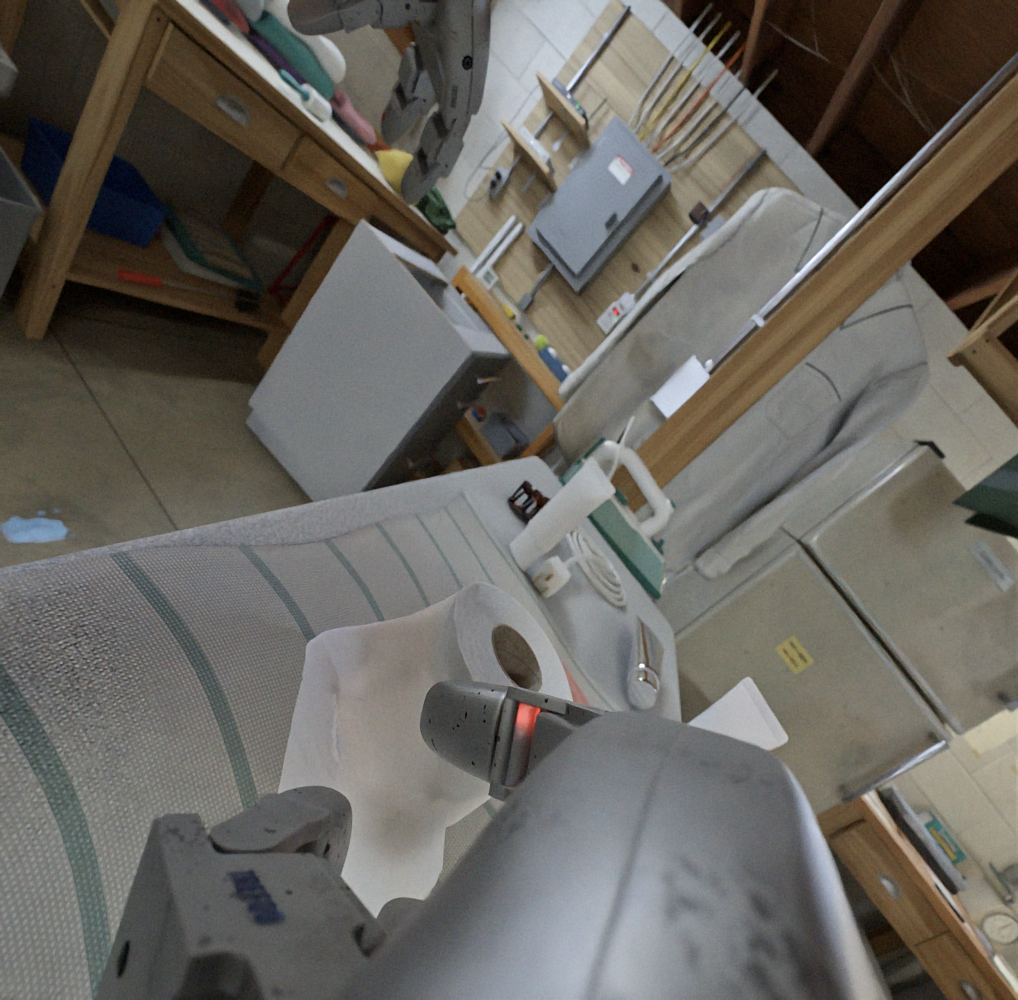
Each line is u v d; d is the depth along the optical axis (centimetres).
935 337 177.8
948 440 180.6
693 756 5.3
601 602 58.0
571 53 208.8
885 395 91.7
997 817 190.4
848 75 142.9
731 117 189.7
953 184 69.8
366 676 20.4
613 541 83.0
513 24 215.6
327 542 26.7
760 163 188.5
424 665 18.9
